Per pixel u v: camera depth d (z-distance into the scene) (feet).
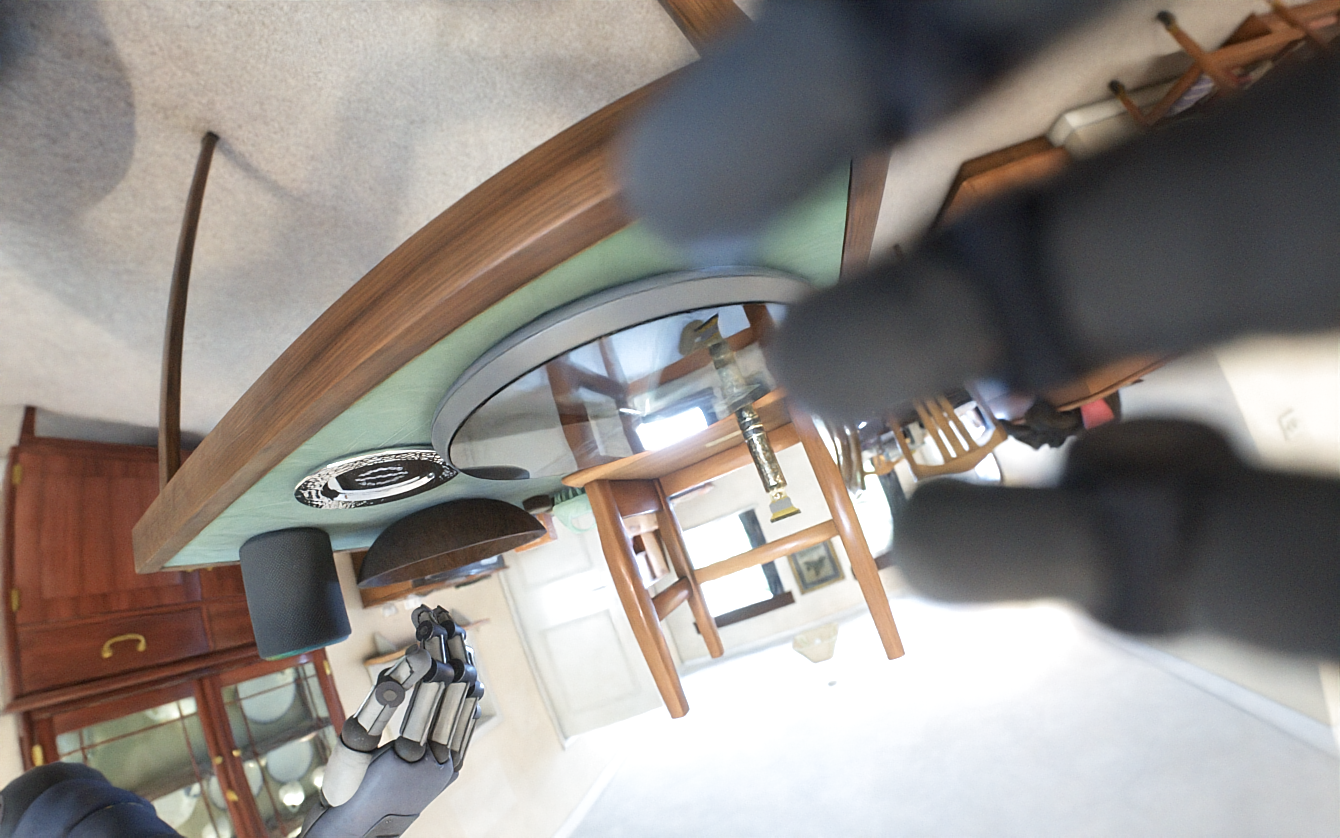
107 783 0.606
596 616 9.692
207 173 1.436
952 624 10.740
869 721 8.076
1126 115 3.550
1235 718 3.165
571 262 0.618
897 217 5.268
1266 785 2.278
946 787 5.188
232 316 2.622
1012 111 3.598
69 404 2.235
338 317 0.646
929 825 4.611
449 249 0.580
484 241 0.561
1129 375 3.564
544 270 0.603
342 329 0.638
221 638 2.986
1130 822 2.974
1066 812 3.619
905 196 4.808
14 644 1.463
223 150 1.593
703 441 2.116
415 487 1.270
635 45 2.168
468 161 2.526
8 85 0.742
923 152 4.018
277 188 1.984
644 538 16.513
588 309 0.670
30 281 1.376
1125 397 4.746
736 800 7.051
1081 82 3.264
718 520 17.413
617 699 9.230
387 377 0.698
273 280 2.569
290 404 0.666
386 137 2.085
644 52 2.233
